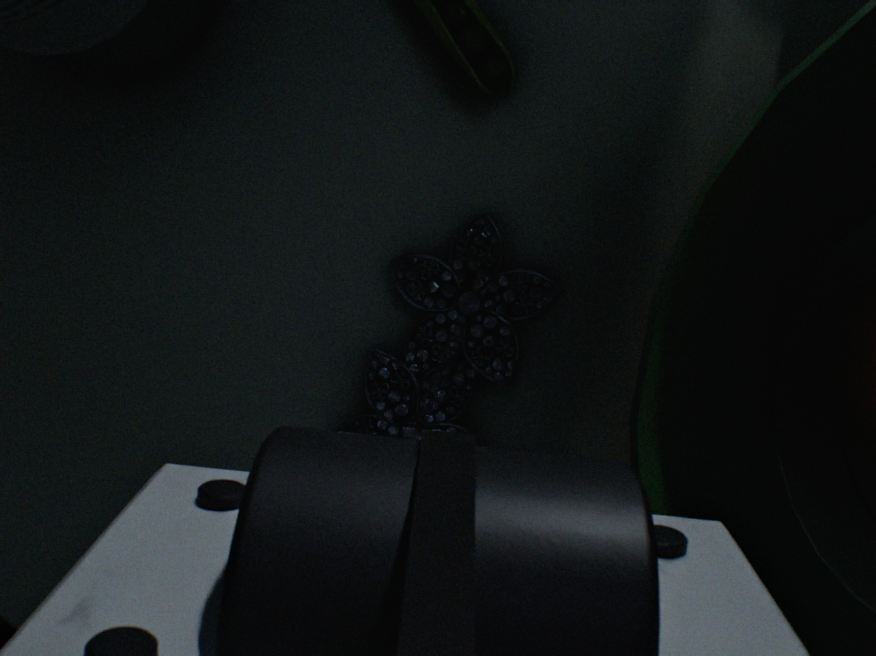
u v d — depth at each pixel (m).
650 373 0.212
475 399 0.287
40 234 0.294
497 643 0.081
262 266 0.289
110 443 0.297
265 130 0.286
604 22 0.275
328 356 0.289
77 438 0.298
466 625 0.069
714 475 0.245
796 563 0.263
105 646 0.080
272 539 0.084
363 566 0.083
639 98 0.276
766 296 0.251
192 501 0.115
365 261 0.286
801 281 0.261
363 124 0.283
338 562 0.083
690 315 0.224
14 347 0.298
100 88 0.289
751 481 0.258
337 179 0.285
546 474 0.092
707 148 0.275
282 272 0.289
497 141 0.280
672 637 0.095
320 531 0.085
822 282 0.265
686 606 0.101
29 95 0.291
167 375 0.294
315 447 0.093
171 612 0.090
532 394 0.285
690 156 0.276
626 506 0.089
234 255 0.289
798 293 0.262
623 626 0.082
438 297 0.285
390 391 0.281
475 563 0.084
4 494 0.302
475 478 0.088
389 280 0.286
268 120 0.285
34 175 0.293
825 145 0.231
